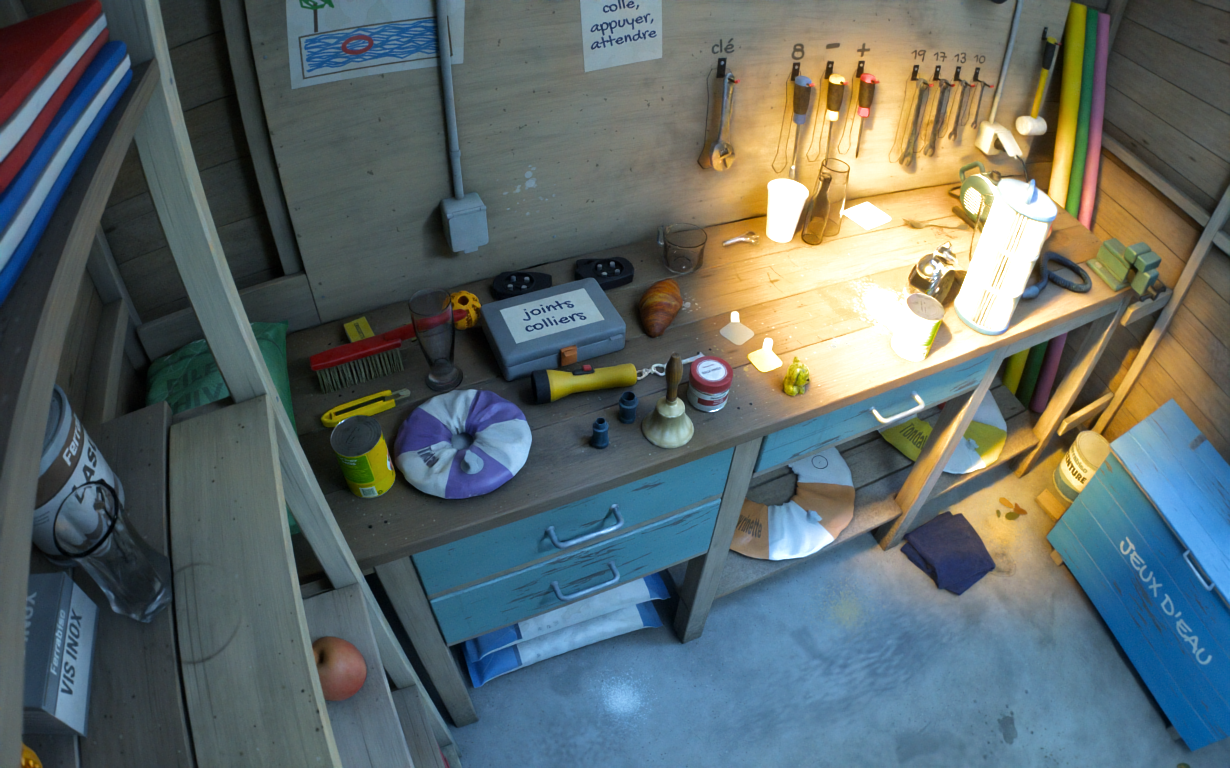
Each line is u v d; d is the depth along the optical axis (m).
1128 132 1.661
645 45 1.141
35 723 0.357
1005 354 1.391
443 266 1.314
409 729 1.112
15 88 0.184
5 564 0.123
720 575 1.539
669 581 1.896
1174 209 1.594
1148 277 1.356
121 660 0.431
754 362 1.227
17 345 0.169
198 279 0.509
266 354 1.049
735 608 1.842
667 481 1.153
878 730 1.596
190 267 0.499
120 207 0.985
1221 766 1.381
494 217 1.283
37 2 0.676
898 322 1.238
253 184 1.091
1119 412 2.054
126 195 0.977
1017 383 2.212
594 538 1.105
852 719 1.621
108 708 0.402
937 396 1.367
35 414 0.161
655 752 1.579
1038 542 1.958
